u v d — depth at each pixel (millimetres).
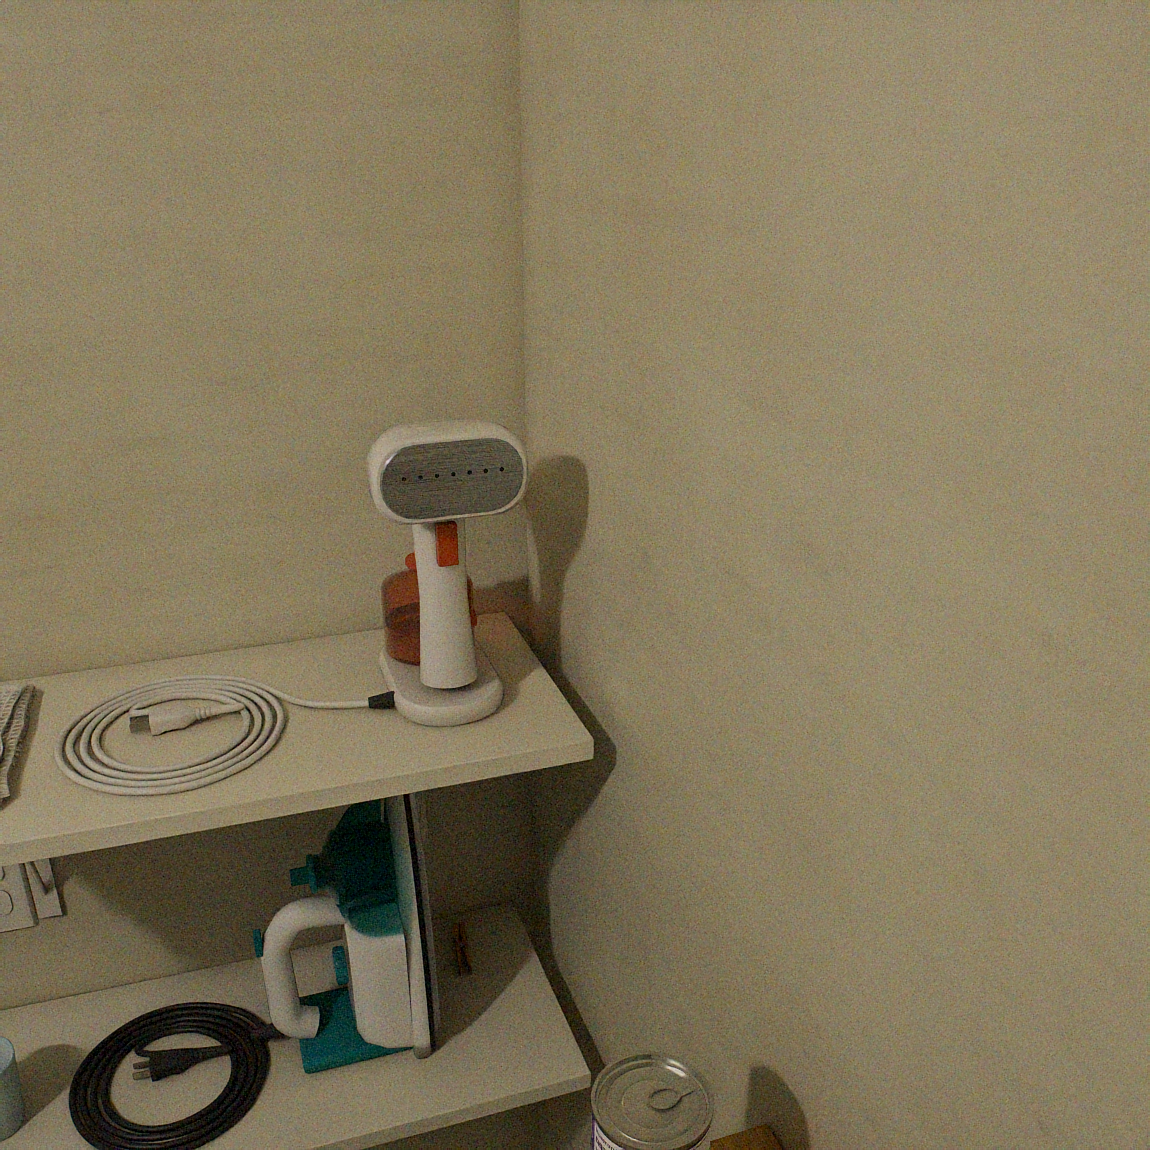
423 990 993
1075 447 378
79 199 835
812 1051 627
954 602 454
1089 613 382
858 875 554
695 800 748
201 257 880
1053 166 370
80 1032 1041
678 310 674
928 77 425
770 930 661
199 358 908
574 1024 1138
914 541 475
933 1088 511
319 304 925
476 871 1198
